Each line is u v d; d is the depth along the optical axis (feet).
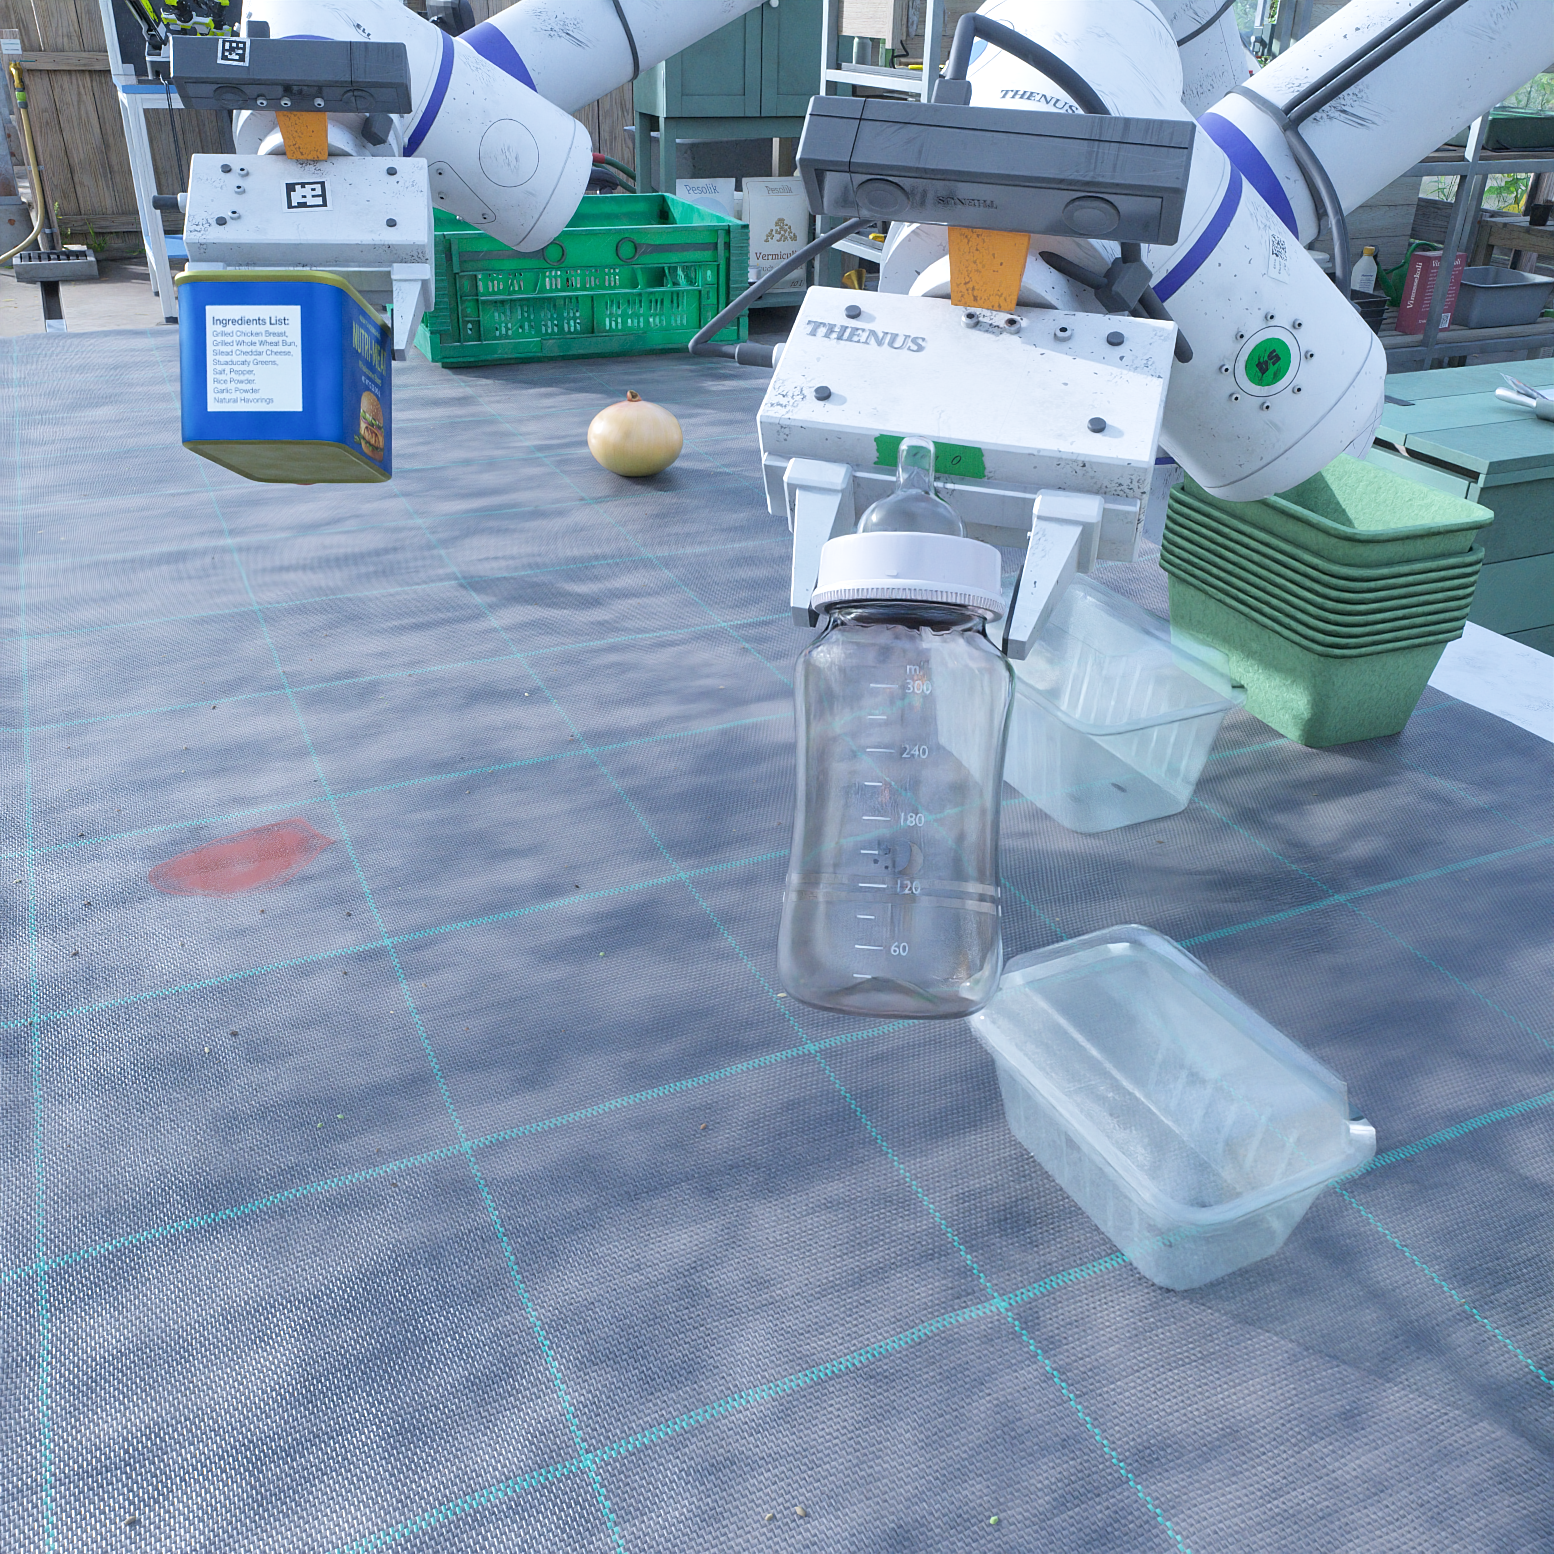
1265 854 2.605
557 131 3.292
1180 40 3.993
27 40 20.853
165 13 17.598
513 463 4.583
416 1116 1.947
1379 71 2.330
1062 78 1.594
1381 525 3.069
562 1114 1.957
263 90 2.628
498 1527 1.434
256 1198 1.809
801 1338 1.644
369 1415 1.543
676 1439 1.526
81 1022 2.103
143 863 2.479
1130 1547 1.434
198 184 2.741
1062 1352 1.637
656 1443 1.521
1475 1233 1.813
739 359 1.800
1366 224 21.848
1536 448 7.786
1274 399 2.065
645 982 2.221
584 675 3.199
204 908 2.365
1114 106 1.814
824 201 1.607
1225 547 3.019
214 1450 1.502
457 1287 1.695
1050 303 1.687
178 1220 1.774
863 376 1.648
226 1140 1.897
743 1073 2.041
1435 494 2.942
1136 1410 1.572
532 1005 2.164
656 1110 1.969
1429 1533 1.456
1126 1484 1.494
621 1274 1.718
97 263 21.676
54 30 20.934
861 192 1.570
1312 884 2.519
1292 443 2.110
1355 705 2.936
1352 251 21.960
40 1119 1.924
